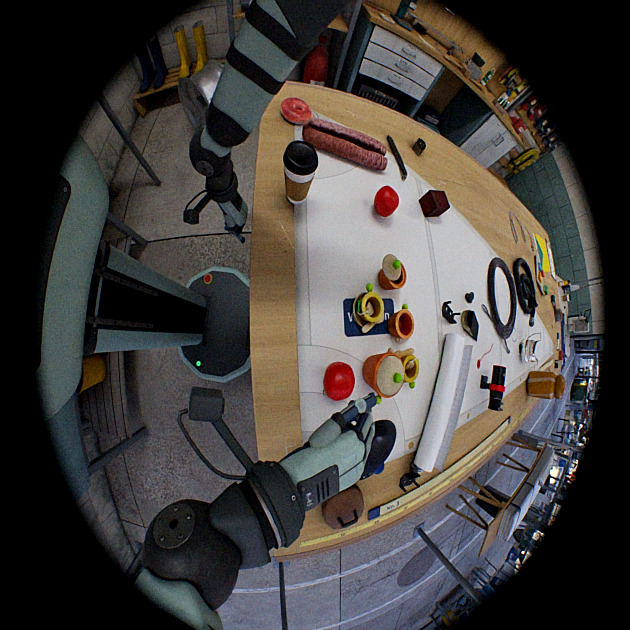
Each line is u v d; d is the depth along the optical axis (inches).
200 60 30.94
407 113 48.27
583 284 40.06
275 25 2.78
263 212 13.63
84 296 3.95
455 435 16.70
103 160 27.42
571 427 84.82
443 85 44.11
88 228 3.65
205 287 31.76
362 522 13.50
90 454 23.99
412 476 14.21
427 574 49.28
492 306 19.47
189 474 35.36
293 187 11.97
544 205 57.95
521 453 72.58
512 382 20.74
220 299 32.31
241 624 29.88
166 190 38.88
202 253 40.75
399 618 44.06
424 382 15.92
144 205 36.99
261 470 4.58
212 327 31.60
